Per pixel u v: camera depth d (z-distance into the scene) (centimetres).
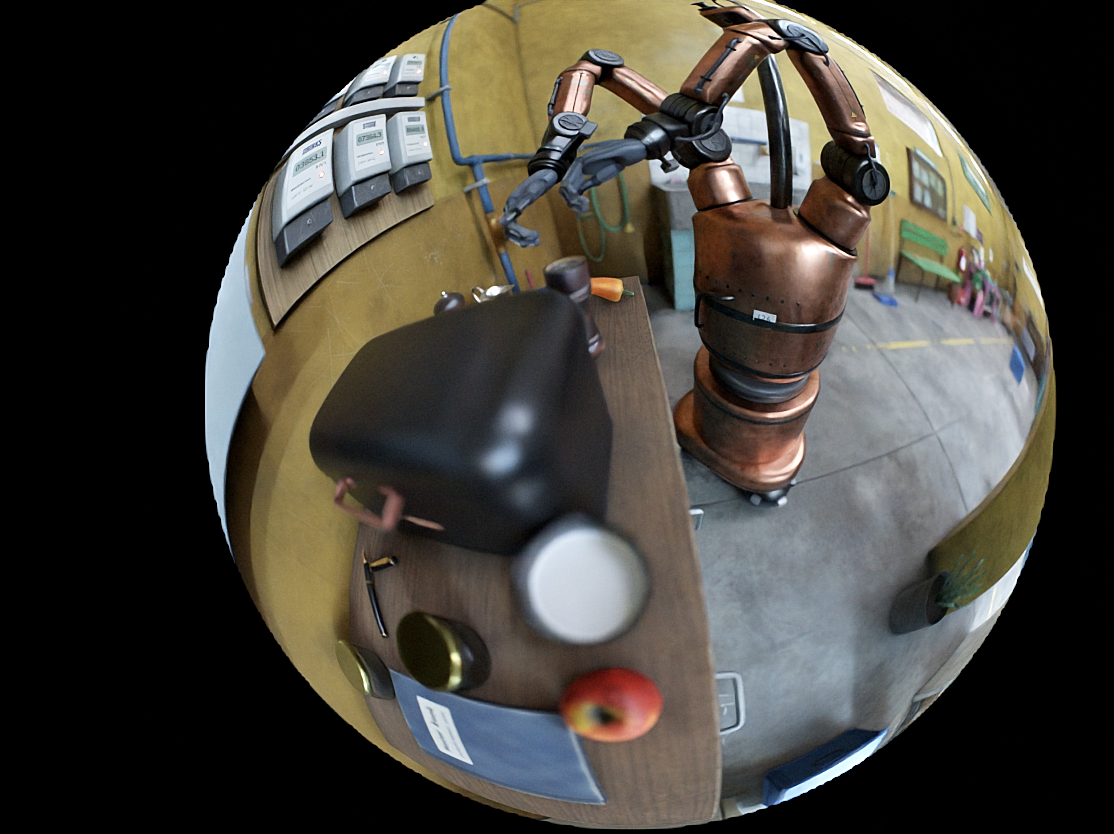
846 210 32.1
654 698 12.3
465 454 13.3
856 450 107.7
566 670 17.3
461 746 6.8
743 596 80.4
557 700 15.0
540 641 19.3
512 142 98.1
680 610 20.5
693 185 50.7
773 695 50.5
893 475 94.1
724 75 16.8
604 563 16.9
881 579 66.9
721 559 91.1
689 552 24.0
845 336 160.8
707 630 18.9
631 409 36.3
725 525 99.4
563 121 28.8
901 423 110.0
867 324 167.8
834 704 36.0
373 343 25.1
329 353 26.3
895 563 68.5
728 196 48.1
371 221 29.7
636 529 26.2
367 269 33.2
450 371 17.2
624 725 10.0
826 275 41.4
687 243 161.7
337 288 26.3
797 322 48.6
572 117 29.0
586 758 9.6
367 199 23.7
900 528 77.3
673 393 146.7
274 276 9.8
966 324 159.6
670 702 14.5
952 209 104.3
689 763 8.4
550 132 29.8
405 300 45.9
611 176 31.6
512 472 14.3
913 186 114.8
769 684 54.5
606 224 187.1
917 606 40.4
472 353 18.1
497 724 11.1
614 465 31.3
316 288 21.2
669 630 19.4
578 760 8.7
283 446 15.4
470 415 14.1
